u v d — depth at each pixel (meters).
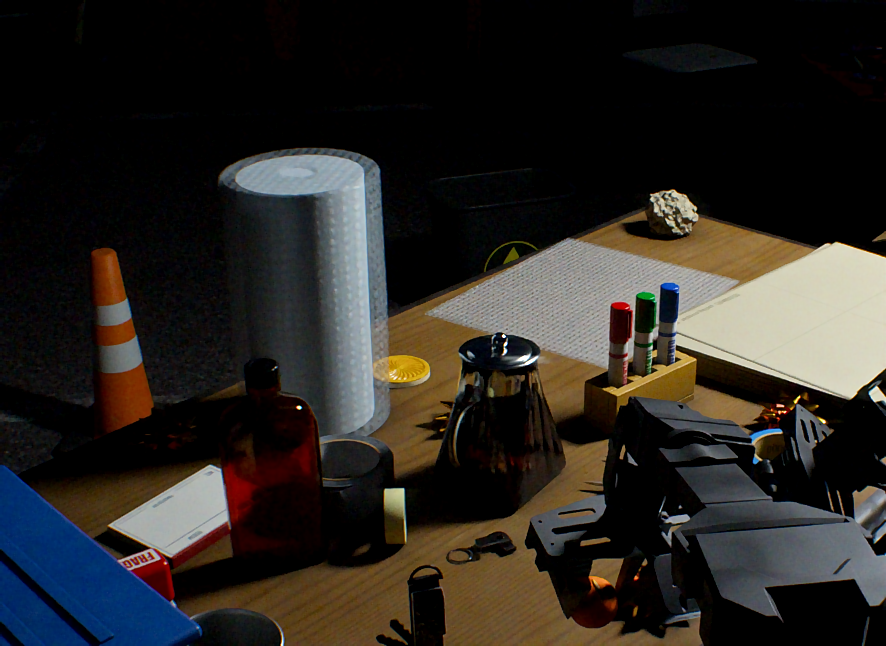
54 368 3.170
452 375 1.607
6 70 6.115
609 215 4.342
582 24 7.240
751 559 0.652
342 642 1.127
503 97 5.697
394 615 1.167
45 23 7.196
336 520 1.285
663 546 0.967
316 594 1.188
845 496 1.106
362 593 1.194
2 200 4.321
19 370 3.150
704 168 4.860
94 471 1.359
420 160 4.821
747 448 0.876
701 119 5.488
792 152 5.107
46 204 4.288
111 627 0.779
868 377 1.573
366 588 1.201
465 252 3.316
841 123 5.040
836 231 4.301
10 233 4.028
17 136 5.042
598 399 1.482
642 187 4.624
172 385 3.118
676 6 4.739
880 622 0.642
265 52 5.964
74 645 0.760
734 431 0.895
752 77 5.900
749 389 1.597
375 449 1.346
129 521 1.255
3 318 3.430
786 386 1.562
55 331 3.367
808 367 1.591
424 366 1.606
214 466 1.384
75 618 0.780
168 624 0.787
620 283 1.895
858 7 8.185
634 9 4.614
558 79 6.032
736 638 0.628
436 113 5.425
